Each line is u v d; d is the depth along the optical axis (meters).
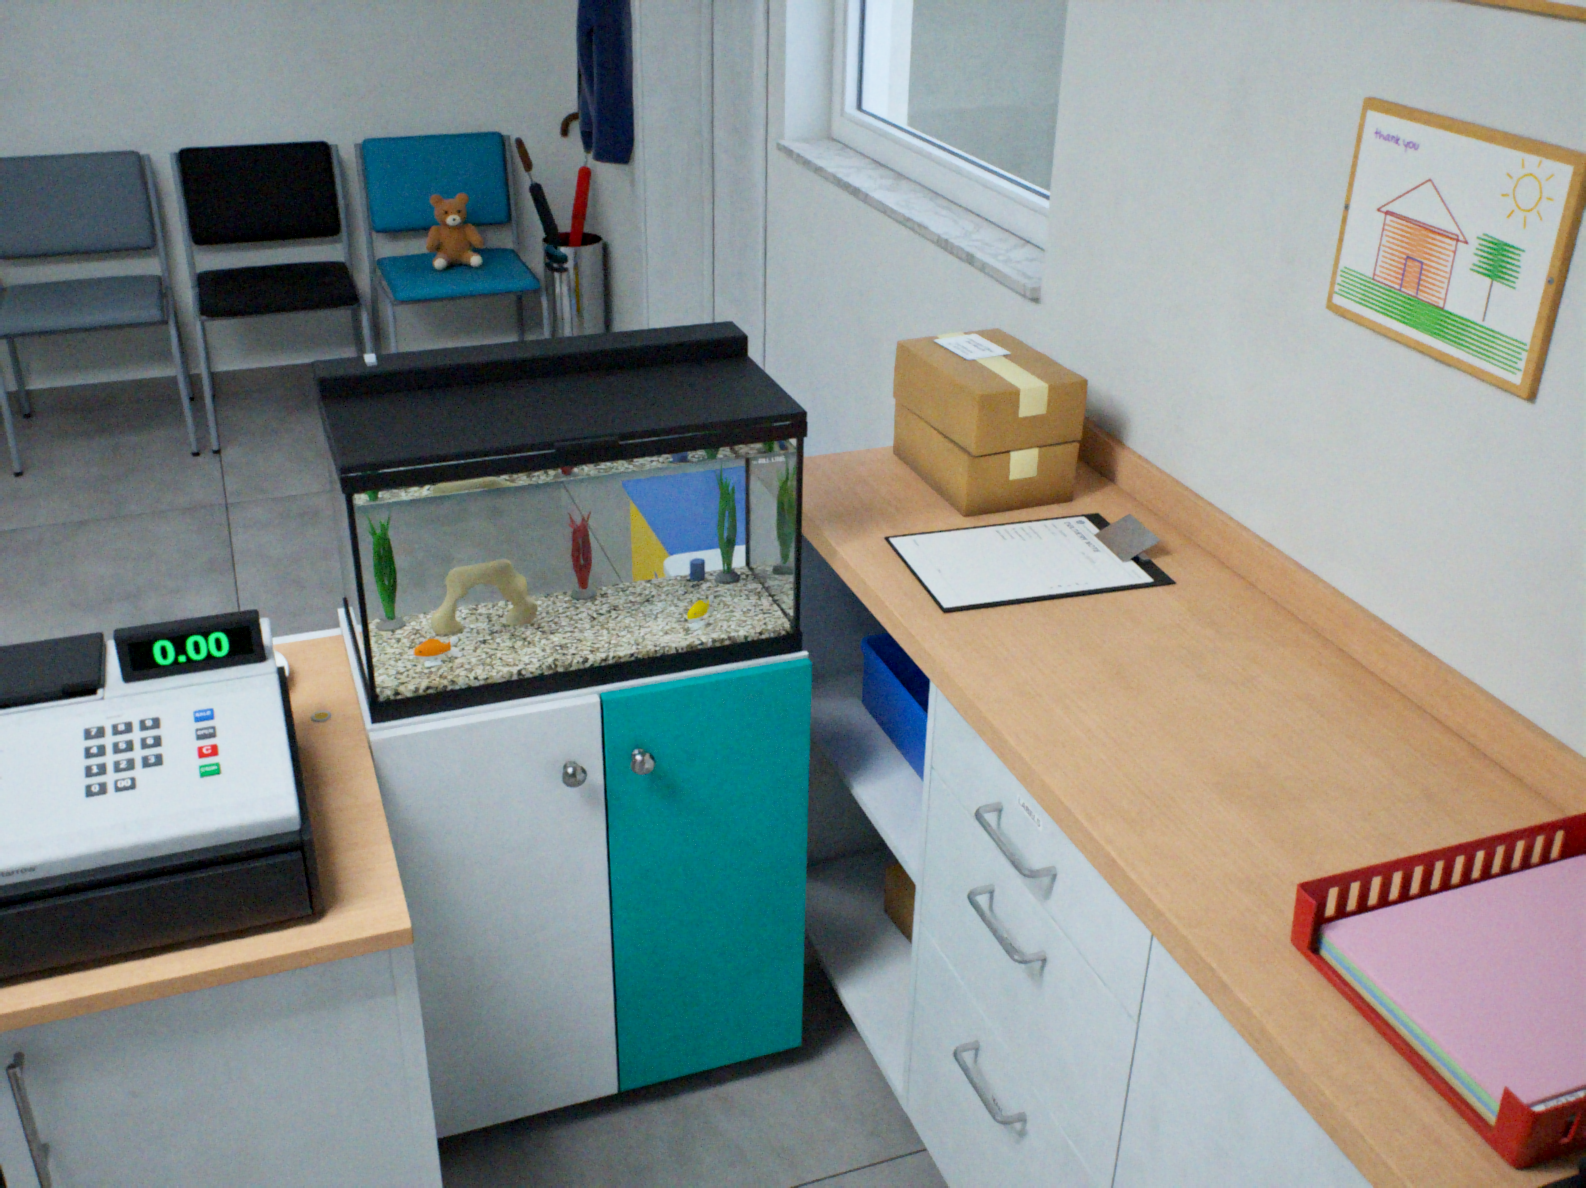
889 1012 2.446
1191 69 2.047
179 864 1.583
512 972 2.196
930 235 2.816
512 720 2.013
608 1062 2.336
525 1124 2.383
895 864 2.782
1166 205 2.146
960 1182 2.118
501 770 2.041
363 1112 1.778
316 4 4.746
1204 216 2.068
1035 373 2.222
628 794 2.130
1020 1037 1.862
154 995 1.586
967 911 1.957
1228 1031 1.427
